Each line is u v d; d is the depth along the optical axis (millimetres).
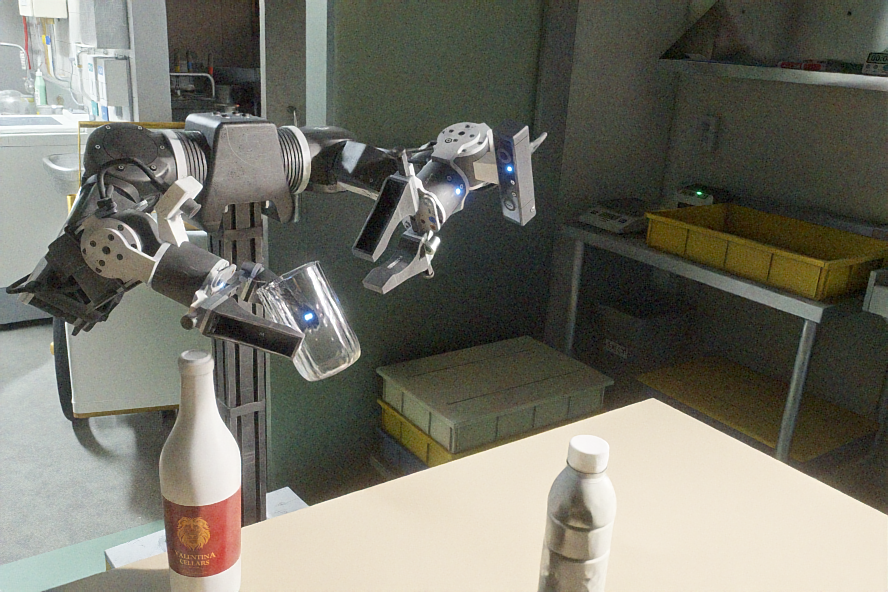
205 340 2353
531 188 877
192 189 725
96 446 2626
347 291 2255
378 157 1147
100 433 2708
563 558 812
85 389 2281
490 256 2517
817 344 2533
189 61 4373
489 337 2621
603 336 2728
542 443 1234
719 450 1243
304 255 2143
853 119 2341
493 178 879
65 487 2392
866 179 2333
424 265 869
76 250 779
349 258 2226
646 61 2719
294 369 2234
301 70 1983
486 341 2619
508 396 2184
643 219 2468
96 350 2259
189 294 731
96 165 998
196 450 788
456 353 2454
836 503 1116
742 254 2056
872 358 2392
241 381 1236
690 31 2614
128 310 2256
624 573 944
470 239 2451
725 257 2097
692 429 1306
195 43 8469
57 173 3084
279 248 2096
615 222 2464
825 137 2418
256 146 1112
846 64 2199
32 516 2247
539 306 2709
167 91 3131
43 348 3354
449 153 856
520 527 1021
